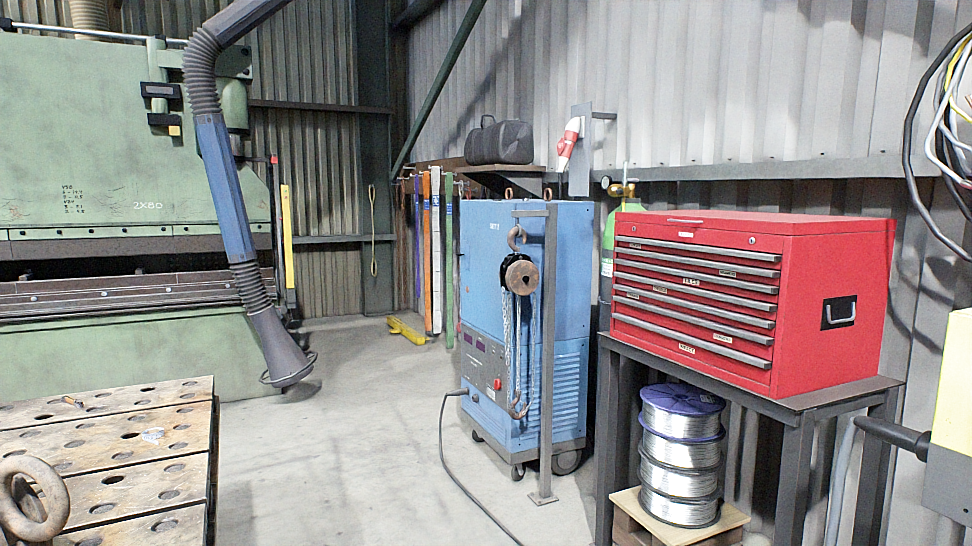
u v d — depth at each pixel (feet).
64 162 10.495
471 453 9.964
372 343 16.975
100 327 11.049
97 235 10.932
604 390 6.965
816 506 6.914
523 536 7.599
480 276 9.187
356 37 18.804
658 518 6.424
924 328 5.587
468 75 15.304
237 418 11.455
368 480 9.040
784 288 4.532
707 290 5.293
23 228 10.415
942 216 5.385
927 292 5.542
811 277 4.630
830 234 4.660
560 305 8.589
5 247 10.379
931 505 3.124
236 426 11.072
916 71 5.556
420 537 7.572
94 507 3.835
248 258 10.951
